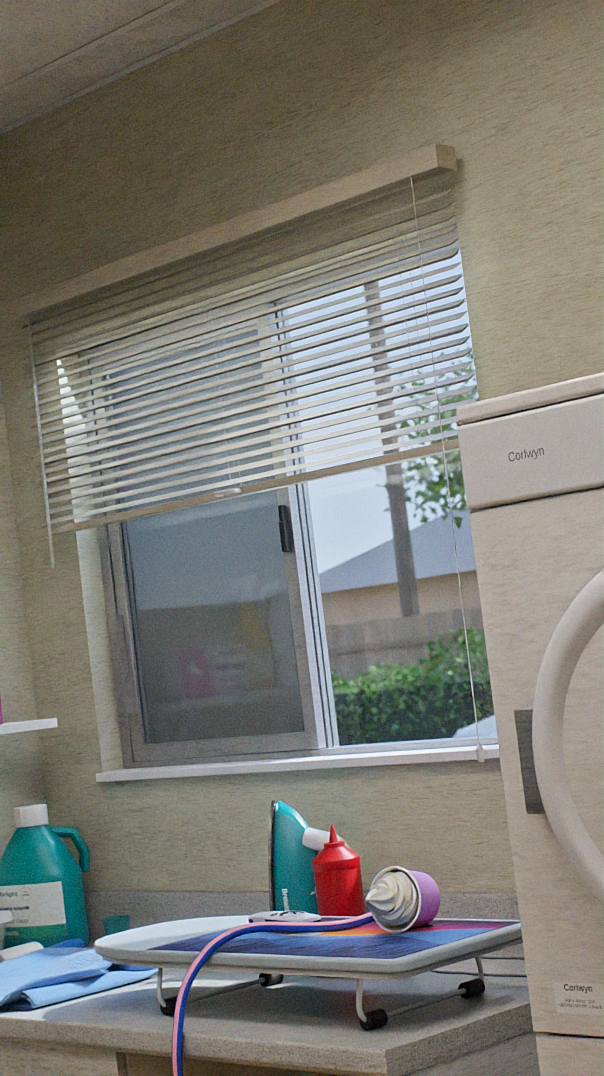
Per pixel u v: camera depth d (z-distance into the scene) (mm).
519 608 2167
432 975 2998
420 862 3256
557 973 2148
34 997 3115
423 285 3097
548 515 2133
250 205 3495
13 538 4035
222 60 3535
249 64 3483
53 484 3949
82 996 3195
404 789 3276
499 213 3080
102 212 3802
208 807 3640
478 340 3121
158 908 3724
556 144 2993
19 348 4015
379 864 3325
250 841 3560
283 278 3512
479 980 2785
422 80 3187
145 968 3295
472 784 3166
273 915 2935
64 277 3897
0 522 4017
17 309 3883
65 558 3929
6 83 3712
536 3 3011
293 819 3297
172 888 3725
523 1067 2660
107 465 3738
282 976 3088
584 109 2952
